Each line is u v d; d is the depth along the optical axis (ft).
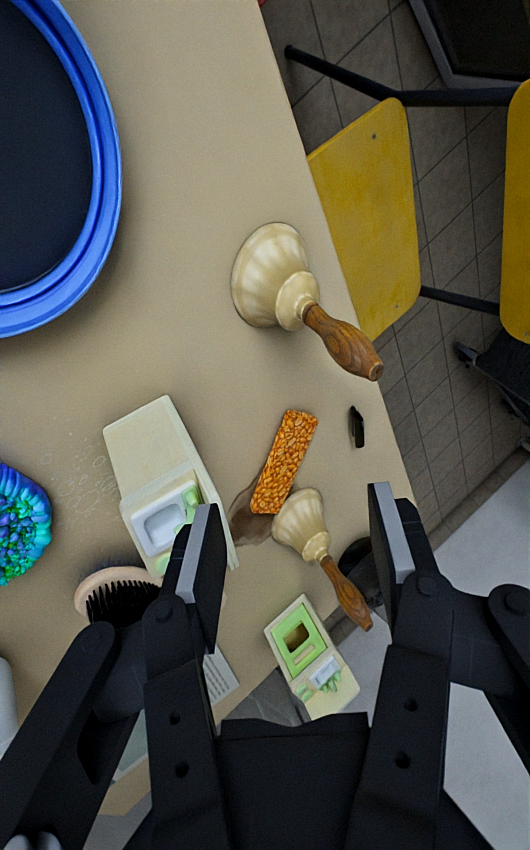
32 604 1.533
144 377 1.325
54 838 0.290
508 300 2.606
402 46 3.809
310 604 2.310
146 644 0.364
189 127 1.068
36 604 1.541
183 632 0.367
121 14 0.912
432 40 3.771
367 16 3.560
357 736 0.284
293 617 2.313
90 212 1.025
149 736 0.286
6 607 1.487
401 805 0.232
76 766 0.327
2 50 0.845
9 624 1.527
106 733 0.382
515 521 7.999
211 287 1.289
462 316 5.908
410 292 3.085
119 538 1.577
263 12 3.213
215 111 1.078
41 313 1.038
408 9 3.686
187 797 0.254
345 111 3.844
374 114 2.342
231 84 1.066
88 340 1.195
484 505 8.376
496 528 8.087
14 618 1.525
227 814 0.262
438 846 0.233
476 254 5.469
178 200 1.134
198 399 1.454
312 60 3.073
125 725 0.386
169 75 1.000
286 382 1.599
